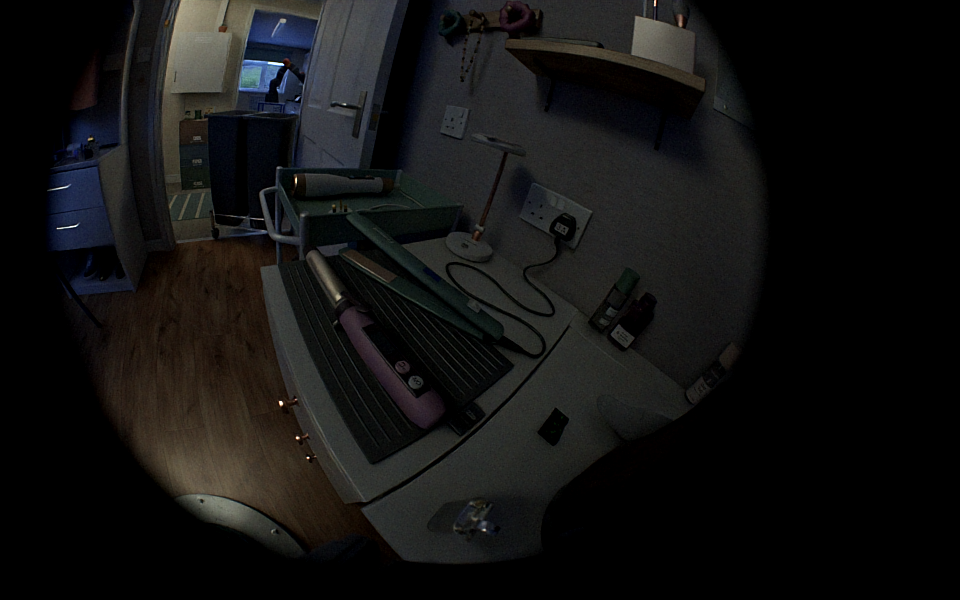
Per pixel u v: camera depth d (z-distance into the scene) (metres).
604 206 0.373
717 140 0.176
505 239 0.558
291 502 0.368
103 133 0.593
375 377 0.219
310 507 0.373
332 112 0.894
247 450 0.475
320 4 2.015
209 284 1.074
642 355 0.298
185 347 0.705
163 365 0.576
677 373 0.227
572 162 0.415
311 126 1.147
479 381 0.236
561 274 0.452
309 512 0.355
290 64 3.263
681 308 0.247
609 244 0.369
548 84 0.422
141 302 0.749
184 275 1.045
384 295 0.340
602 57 0.231
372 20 0.627
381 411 0.186
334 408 0.180
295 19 2.646
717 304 0.185
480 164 0.594
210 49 1.503
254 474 0.408
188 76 1.496
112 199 0.610
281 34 3.426
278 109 5.139
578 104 0.382
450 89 0.637
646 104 0.275
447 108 0.644
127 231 0.766
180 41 1.250
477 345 0.287
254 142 1.229
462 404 0.207
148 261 0.989
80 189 0.414
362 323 0.236
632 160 0.318
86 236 0.485
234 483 0.346
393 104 0.852
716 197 0.193
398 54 0.801
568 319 0.371
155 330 0.682
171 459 0.290
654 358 0.276
